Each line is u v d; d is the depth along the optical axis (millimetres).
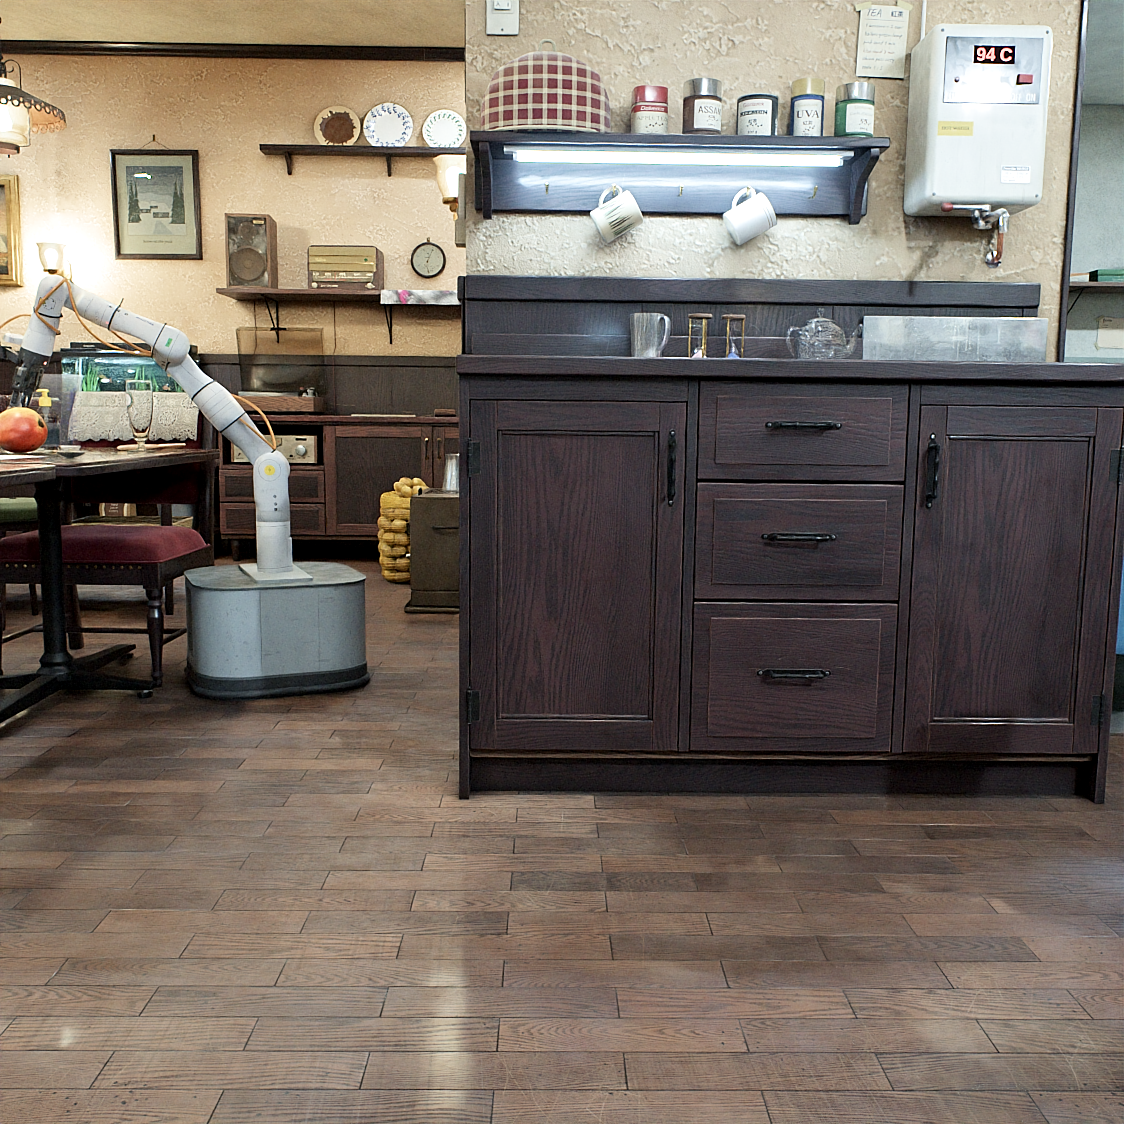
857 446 2108
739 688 2167
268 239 5578
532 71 2271
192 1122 1185
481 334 2474
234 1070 1280
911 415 2105
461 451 2101
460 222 2554
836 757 2213
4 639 3084
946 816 2130
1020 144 2311
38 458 2546
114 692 2994
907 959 1563
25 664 3311
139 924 1641
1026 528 2145
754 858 1915
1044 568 2155
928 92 2311
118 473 3415
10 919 1652
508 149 2310
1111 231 5920
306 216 5848
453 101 5783
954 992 1474
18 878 1797
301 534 5598
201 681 2946
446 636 3806
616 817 2103
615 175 2451
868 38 2433
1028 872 1870
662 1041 1350
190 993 1448
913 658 2167
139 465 2708
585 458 2114
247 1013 1401
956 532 2144
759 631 2152
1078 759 2221
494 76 2318
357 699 2951
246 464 5644
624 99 2447
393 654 3510
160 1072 1274
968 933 1644
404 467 5566
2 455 2690
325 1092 1240
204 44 5694
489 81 2438
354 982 1481
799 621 2151
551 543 2135
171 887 1770
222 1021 1382
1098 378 2076
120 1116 1194
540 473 2117
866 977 1511
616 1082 1265
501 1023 1385
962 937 1631
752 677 2164
